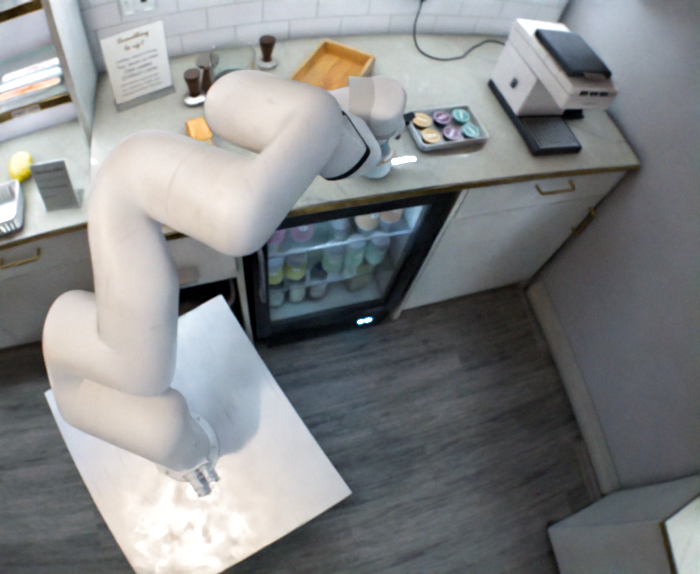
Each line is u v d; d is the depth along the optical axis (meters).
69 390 0.498
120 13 1.000
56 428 1.538
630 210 1.374
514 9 1.337
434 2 1.261
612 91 0.995
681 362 1.251
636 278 1.407
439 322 1.938
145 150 0.402
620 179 1.362
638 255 1.380
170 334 0.461
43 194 1.054
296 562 1.466
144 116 1.081
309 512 0.768
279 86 0.440
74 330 0.448
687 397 1.233
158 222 0.444
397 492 1.621
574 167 1.189
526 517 1.618
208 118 0.470
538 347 1.944
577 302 1.741
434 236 1.390
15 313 1.368
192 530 0.725
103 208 0.387
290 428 0.831
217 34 1.174
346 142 0.614
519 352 1.923
